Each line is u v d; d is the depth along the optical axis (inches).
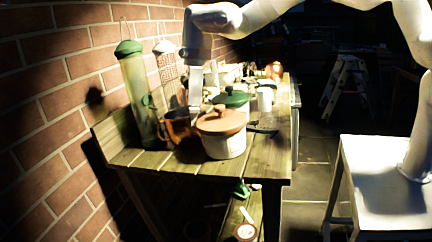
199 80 17.52
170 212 36.87
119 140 21.39
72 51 17.01
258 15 18.03
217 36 61.71
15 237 10.55
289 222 46.27
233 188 43.12
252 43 127.53
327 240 32.06
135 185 21.79
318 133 82.62
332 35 223.72
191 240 29.24
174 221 38.04
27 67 12.45
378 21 209.52
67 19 15.62
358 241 15.09
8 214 10.40
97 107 21.31
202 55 17.53
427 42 10.63
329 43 231.70
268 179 15.27
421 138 15.74
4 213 10.07
